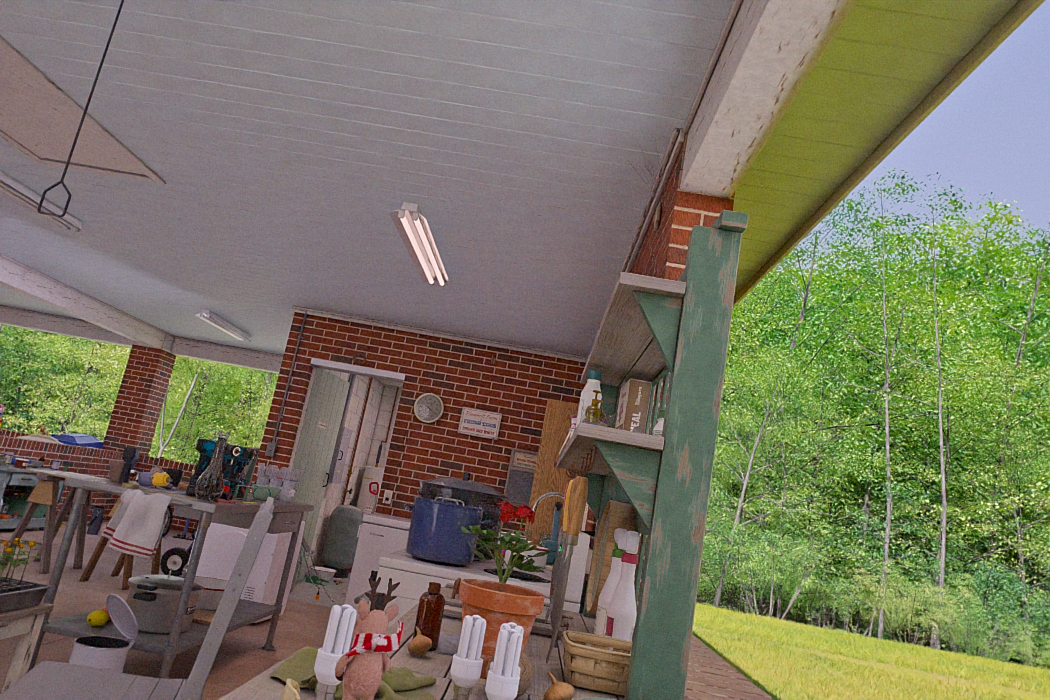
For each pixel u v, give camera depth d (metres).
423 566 2.350
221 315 8.020
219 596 4.165
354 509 8.309
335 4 2.299
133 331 9.275
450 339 6.781
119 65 2.934
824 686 7.982
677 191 2.582
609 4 2.076
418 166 3.358
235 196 4.196
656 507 1.244
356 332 6.800
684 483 1.253
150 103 3.219
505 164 3.178
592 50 2.293
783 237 3.399
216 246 5.310
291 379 6.713
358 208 4.028
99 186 4.458
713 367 1.295
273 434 6.603
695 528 1.237
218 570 5.201
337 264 5.200
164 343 10.033
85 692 1.981
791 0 1.603
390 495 6.478
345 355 6.757
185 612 3.294
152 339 9.738
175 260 5.945
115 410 9.819
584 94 2.540
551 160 3.065
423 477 6.513
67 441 9.012
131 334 9.243
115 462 3.585
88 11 2.591
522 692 1.098
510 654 0.969
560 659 1.500
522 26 2.239
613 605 1.448
